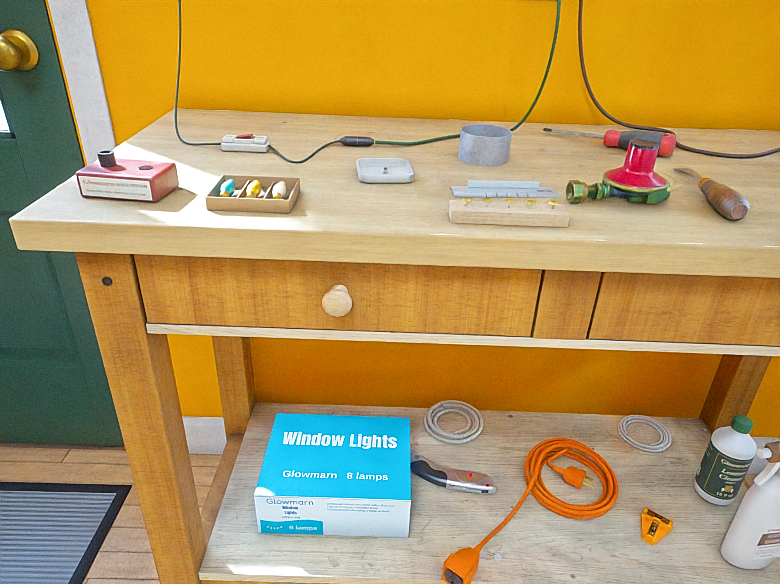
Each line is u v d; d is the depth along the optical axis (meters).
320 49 1.008
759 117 1.058
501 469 1.170
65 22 0.987
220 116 1.002
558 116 1.060
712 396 1.285
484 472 1.162
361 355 1.327
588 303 0.688
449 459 1.188
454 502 1.096
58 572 1.182
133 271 0.673
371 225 0.626
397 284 0.678
